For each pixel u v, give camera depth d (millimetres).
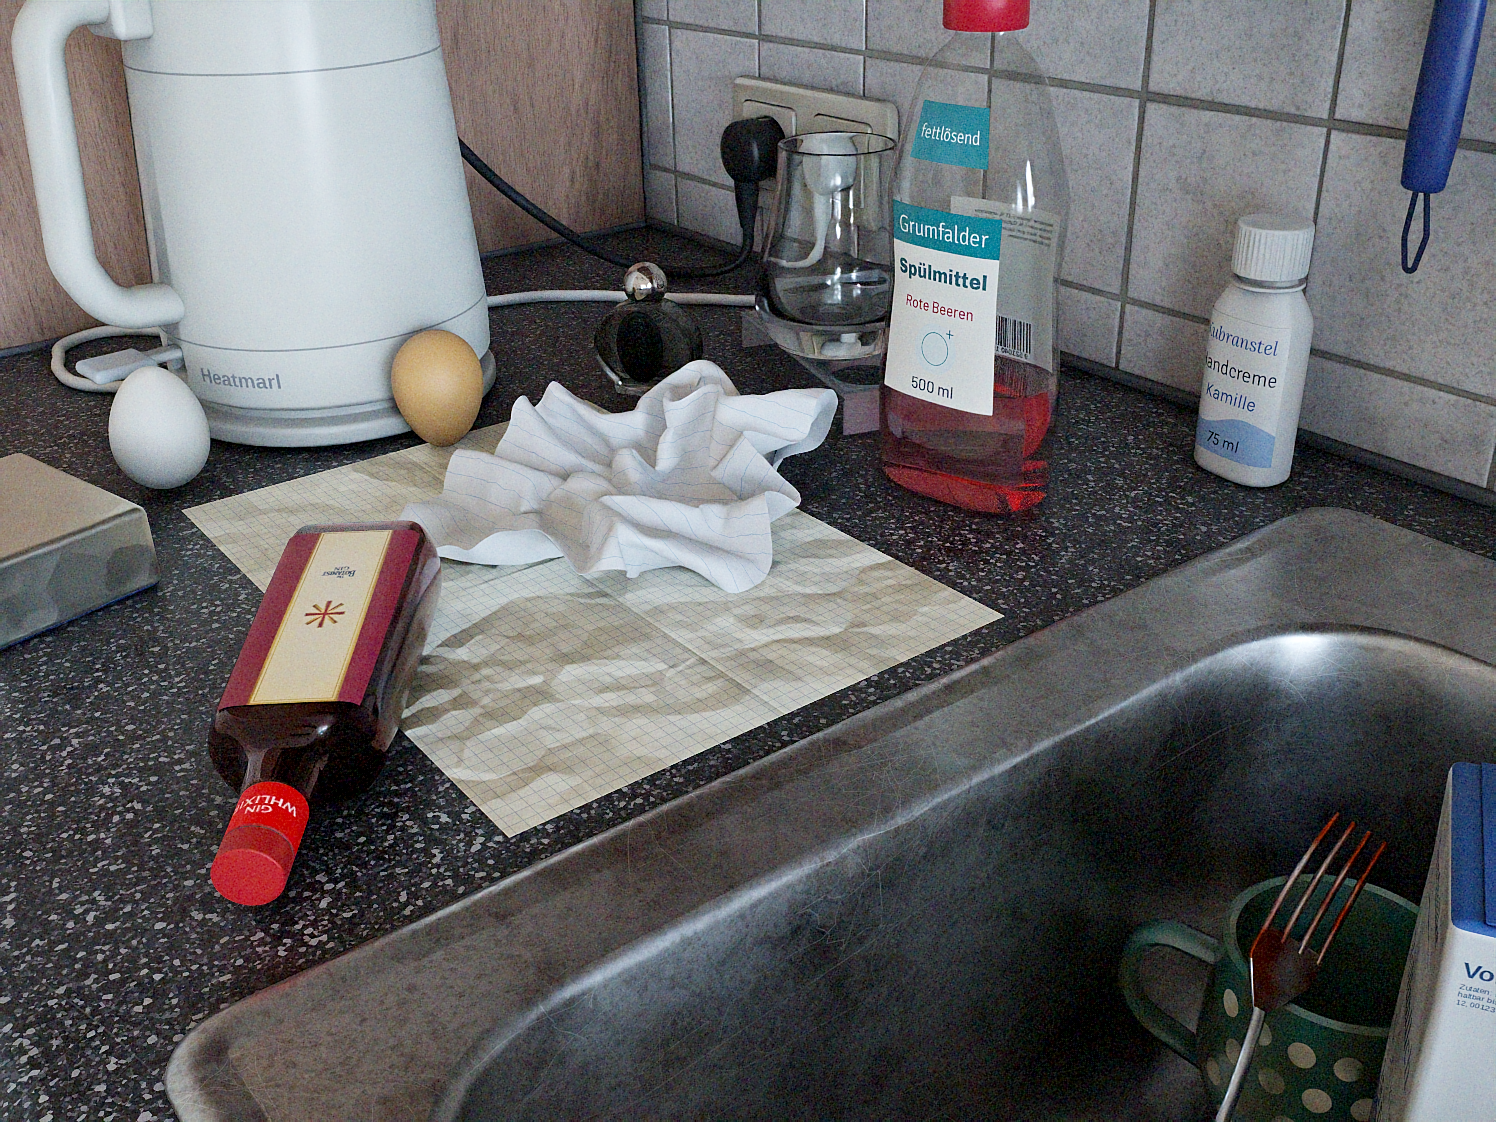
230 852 387
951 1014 483
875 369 785
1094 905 517
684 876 409
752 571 566
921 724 475
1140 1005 536
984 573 572
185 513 638
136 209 857
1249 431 626
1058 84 742
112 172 842
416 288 690
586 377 784
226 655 528
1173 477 650
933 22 797
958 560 582
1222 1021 494
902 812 436
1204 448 650
